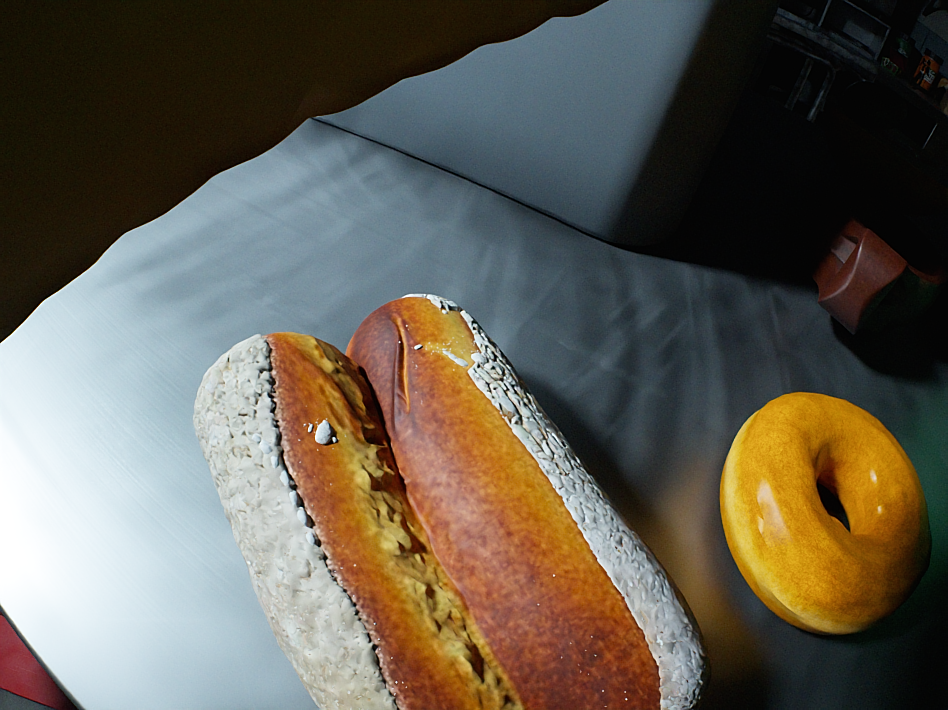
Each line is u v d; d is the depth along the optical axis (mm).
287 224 245
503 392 150
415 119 280
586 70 222
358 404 144
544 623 111
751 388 235
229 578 141
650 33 198
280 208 251
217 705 115
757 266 304
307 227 246
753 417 192
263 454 125
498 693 106
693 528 183
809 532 148
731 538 167
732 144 430
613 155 244
